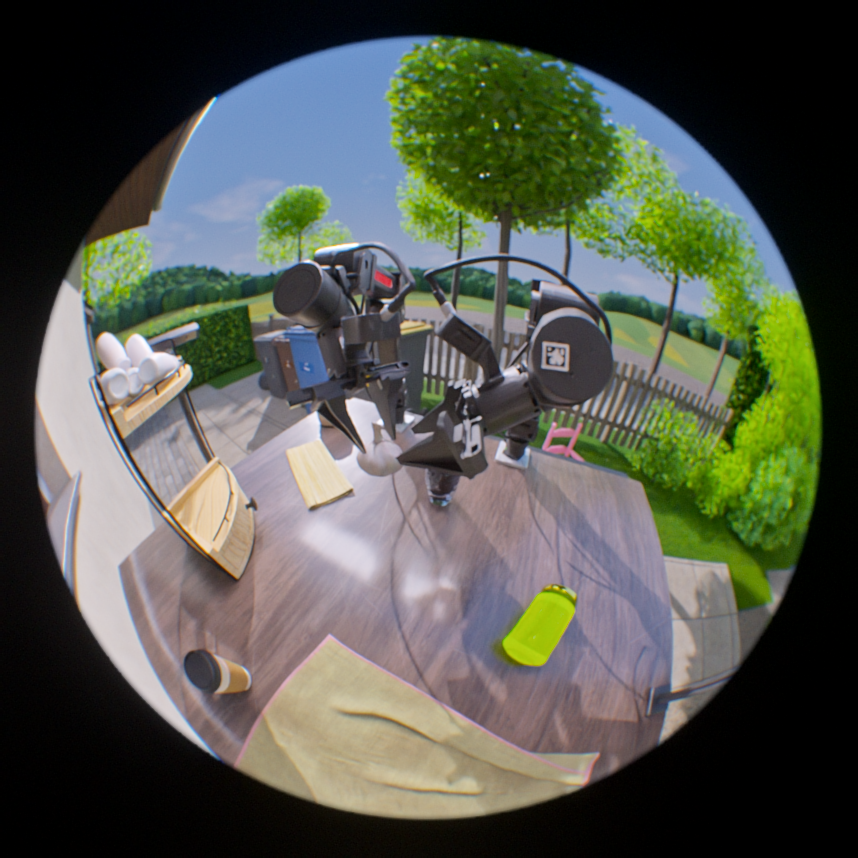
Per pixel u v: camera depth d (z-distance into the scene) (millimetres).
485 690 179
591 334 126
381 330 191
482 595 322
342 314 238
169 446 1728
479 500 511
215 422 2256
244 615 226
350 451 638
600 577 318
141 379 137
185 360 2951
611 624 229
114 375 88
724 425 1250
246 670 143
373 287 303
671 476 1532
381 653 231
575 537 410
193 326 307
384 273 359
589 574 330
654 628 184
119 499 380
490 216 1489
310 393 237
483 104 387
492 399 211
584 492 524
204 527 270
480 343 191
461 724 132
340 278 215
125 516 373
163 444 1734
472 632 265
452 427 201
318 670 187
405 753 87
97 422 353
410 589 330
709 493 1128
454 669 213
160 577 197
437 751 92
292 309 180
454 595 323
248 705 92
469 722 134
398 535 424
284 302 179
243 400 2805
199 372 3349
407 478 563
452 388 282
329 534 408
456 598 318
